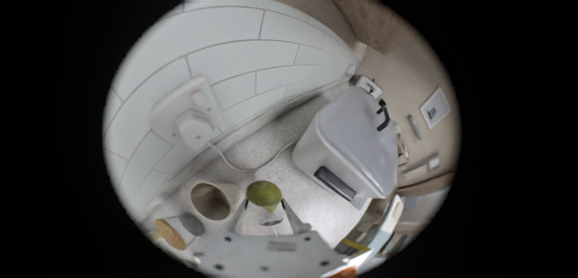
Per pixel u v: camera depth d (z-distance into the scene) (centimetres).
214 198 15.8
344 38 16.5
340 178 13.5
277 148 28.7
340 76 54.3
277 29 7.3
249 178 22.7
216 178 20.6
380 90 55.6
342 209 19.5
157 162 7.1
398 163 95.0
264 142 29.0
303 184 23.9
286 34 9.1
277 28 7.1
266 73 15.9
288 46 12.2
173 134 6.9
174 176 12.4
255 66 12.8
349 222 15.8
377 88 57.0
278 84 21.3
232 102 16.1
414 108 40.9
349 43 21.3
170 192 11.1
